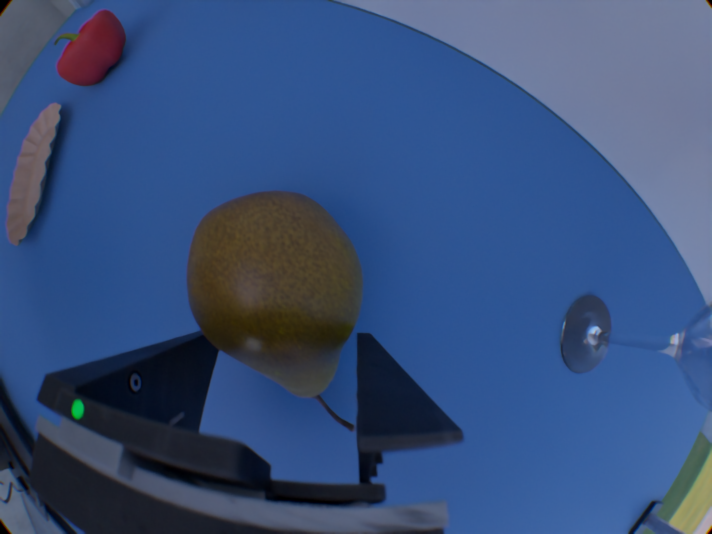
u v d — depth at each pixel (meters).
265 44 0.187
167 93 0.182
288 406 0.166
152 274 0.170
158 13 0.193
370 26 0.191
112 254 0.170
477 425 0.167
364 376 0.081
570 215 0.181
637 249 0.182
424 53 0.190
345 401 0.167
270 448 0.162
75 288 0.166
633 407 0.169
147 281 0.169
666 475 0.160
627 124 0.140
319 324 0.106
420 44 0.190
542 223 0.180
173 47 0.187
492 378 0.170
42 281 0.165
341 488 0.055
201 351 0.124
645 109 0.115
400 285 0.174
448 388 0.169
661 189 0.156
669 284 0.180
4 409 0.123
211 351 0.134
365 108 0.183
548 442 0.166
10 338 0.156
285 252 0.100
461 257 0.176
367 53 0.188
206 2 0.194
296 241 0.104
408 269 0.174
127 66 0.185
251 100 0.182
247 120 0.181
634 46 0.083
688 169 0.114
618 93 0.125
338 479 0.162
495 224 0.178
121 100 0.181
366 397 0.066
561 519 0.158
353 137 0.181
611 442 0.166
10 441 0.116
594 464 0.164
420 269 0.175
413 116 0.184
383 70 0.187
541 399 0.169
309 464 0.162
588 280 0.177
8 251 0.165
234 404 0.164
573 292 0.176
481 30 0.159
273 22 0.190
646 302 0.178
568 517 0.158
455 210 0.178
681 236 0.168
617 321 0.175
